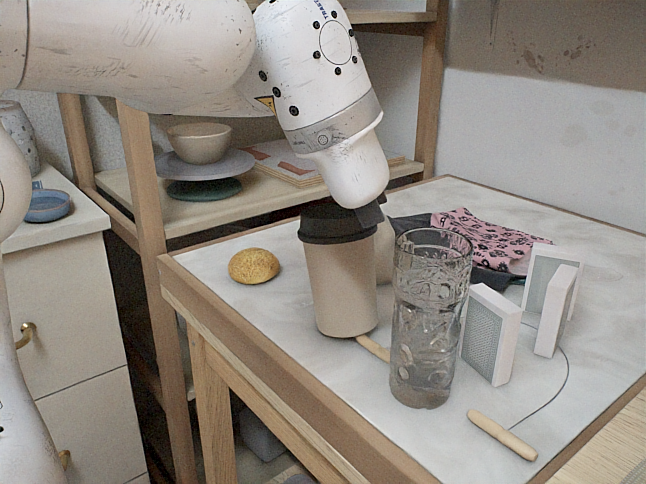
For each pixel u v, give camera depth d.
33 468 0.331
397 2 1.228
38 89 0.281
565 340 0.627
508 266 0.780
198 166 0.979
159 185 1.063
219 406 0.920
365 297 0.598
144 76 0.296
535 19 0.986
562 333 0.624
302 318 0.665
